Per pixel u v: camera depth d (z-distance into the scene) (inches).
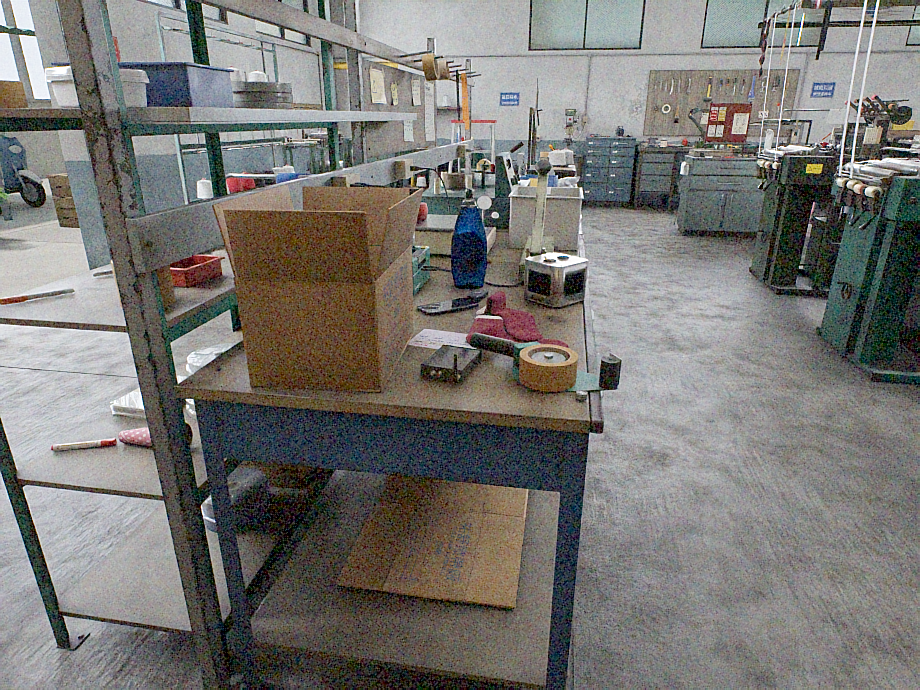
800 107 325.14
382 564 58.33
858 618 61.91
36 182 327.49
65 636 57.34
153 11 202.80
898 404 108.32
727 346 135.42
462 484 71.32
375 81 82.78
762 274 187.46
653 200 355.18
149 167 205.79
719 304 165.87
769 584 66.37
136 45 195.95
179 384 41.37
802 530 75.09
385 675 55.36
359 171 76.54
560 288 57.18
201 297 50.28
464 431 39.38
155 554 63.70
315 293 38.09
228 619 56.12
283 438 42.08
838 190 127.38
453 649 49.72
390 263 40.95
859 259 124.96
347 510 67.18
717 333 143.55
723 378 118.78
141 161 201.73
